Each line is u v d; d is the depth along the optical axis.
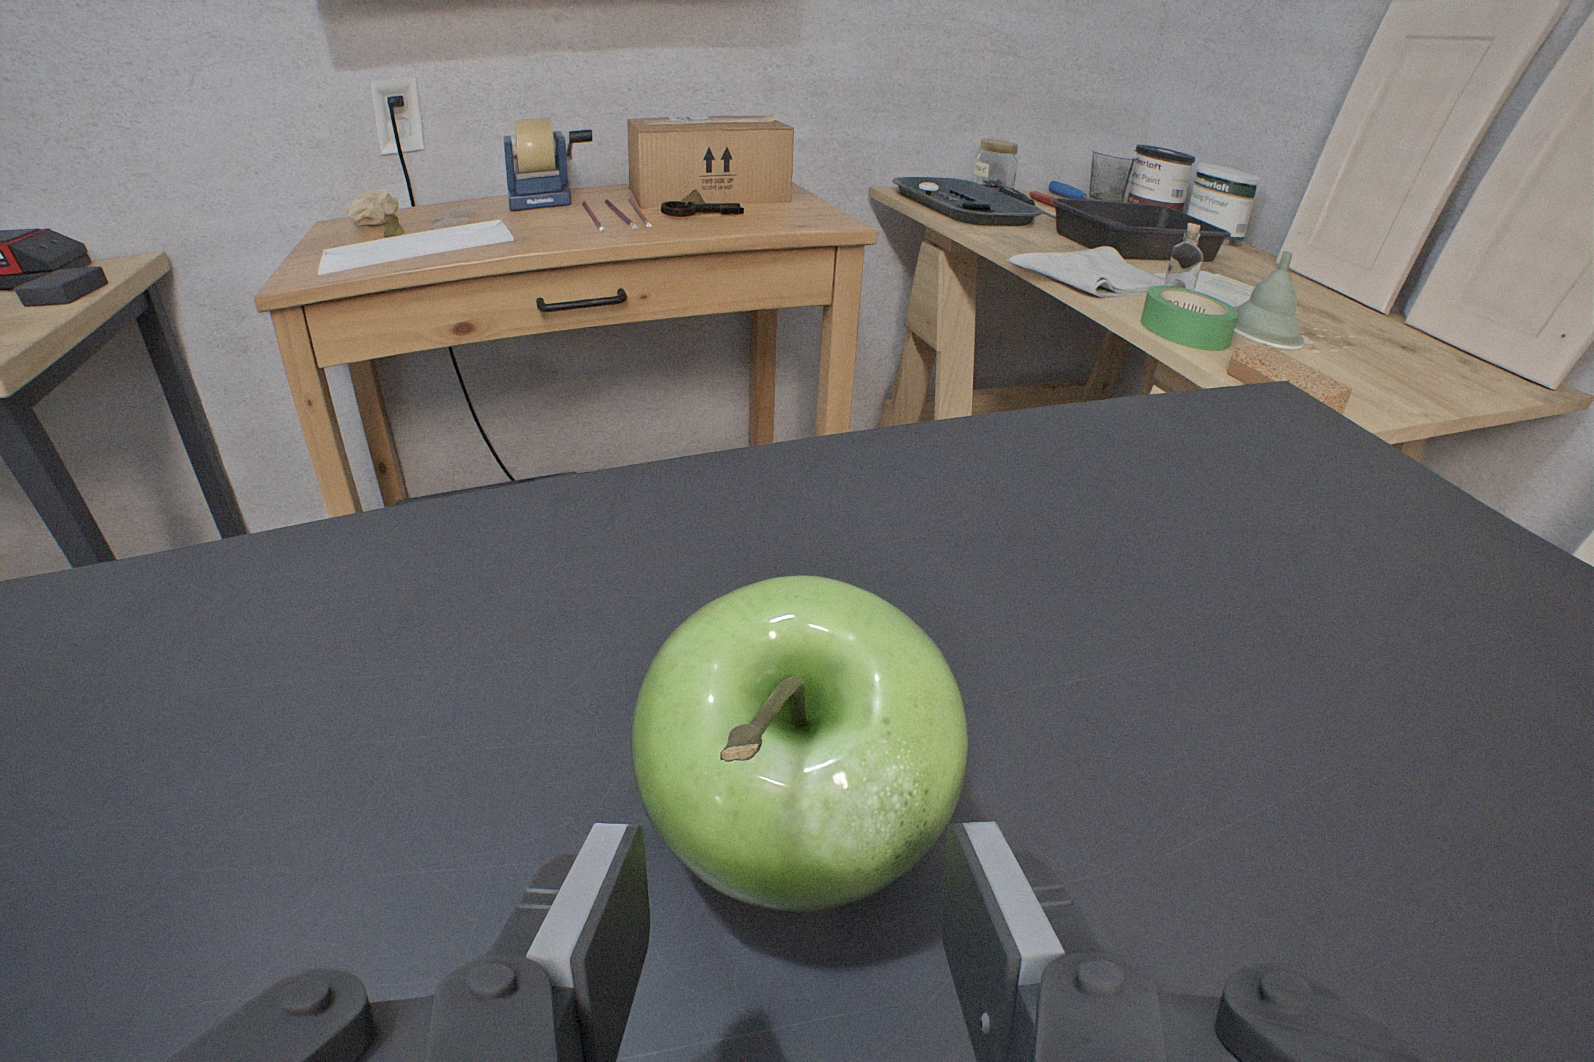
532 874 0.187
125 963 0.153
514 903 0.179
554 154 1.080
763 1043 0.156
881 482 0.345
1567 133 0.771
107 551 0.809
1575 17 0.777
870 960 0.173
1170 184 1.304
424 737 0.219
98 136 0.898
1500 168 0.831
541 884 0.101
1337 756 0.223
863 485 0.342
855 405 1.643
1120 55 1.355
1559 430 0.866
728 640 0.158
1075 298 0.890
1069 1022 0.066
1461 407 0.722
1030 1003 0.076
